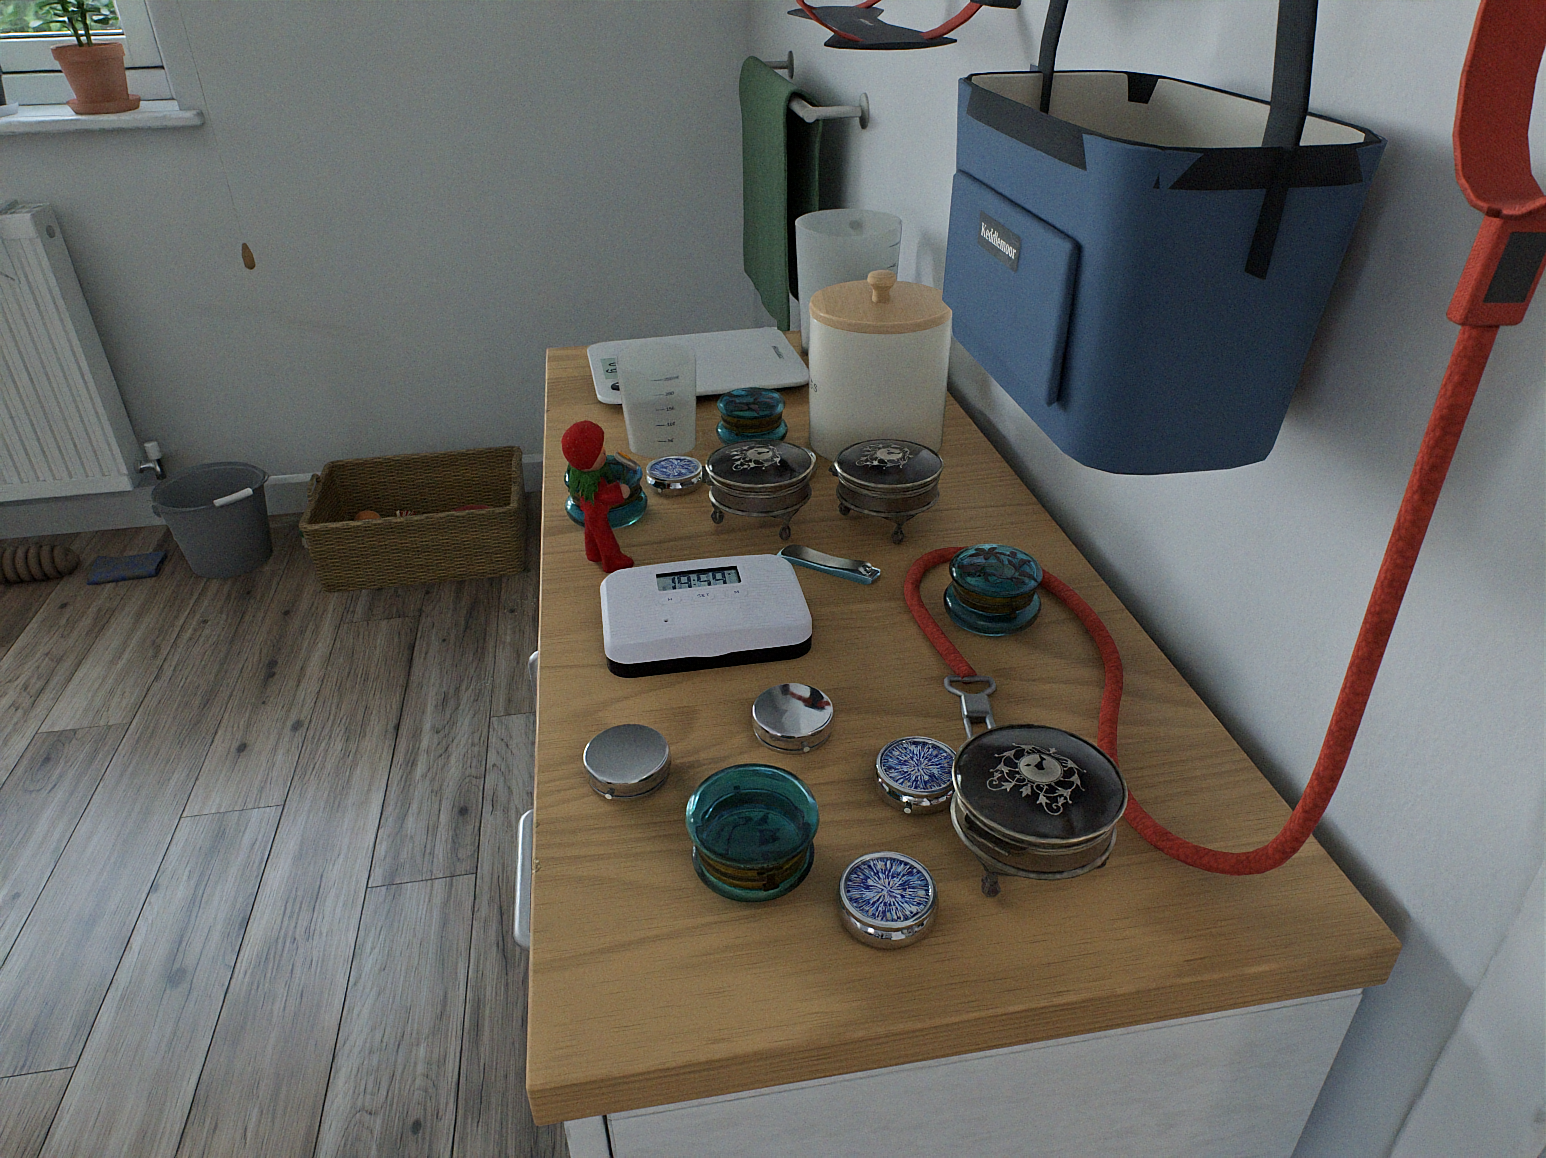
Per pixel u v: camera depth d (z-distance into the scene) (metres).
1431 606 0.489
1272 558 0.606
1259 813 0.574
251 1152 1.238
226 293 2.304
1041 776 0.514
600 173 2.302
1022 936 0.508
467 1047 1.349
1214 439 0.502
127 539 2.480
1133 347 0.471
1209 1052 0.540
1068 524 0.877
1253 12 0.573
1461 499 0.466
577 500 0.846
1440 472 0.385
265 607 2.224
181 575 2.339
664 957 0.501
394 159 2.220
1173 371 0.477
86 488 2.338
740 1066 0.463
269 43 2.075
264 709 1.935
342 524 2.179
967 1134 0.542
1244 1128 0.587
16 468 2.293
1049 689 0.669
